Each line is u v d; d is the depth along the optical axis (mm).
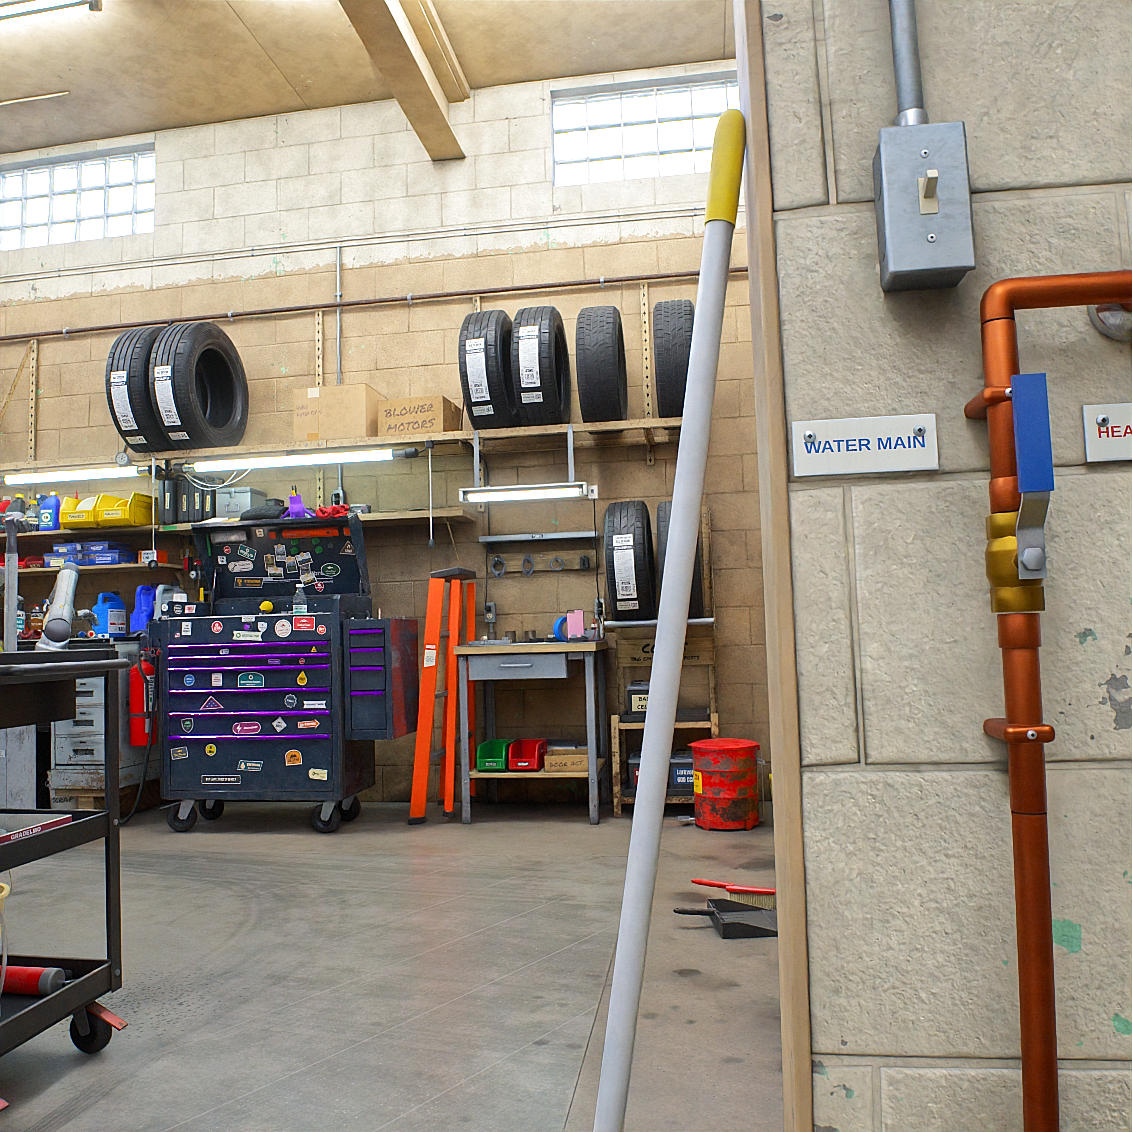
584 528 4993
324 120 5389
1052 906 613
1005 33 655
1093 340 633
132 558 5219
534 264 5134
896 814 632
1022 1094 607
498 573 4972
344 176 5345
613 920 2877
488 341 4462
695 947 2605
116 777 2078
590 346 4392
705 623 4357
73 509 5153
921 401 648
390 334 5239
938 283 637
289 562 4806
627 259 5055
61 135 5550
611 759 4890
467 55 4949
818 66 677
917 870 628
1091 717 617
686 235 5014
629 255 5055
